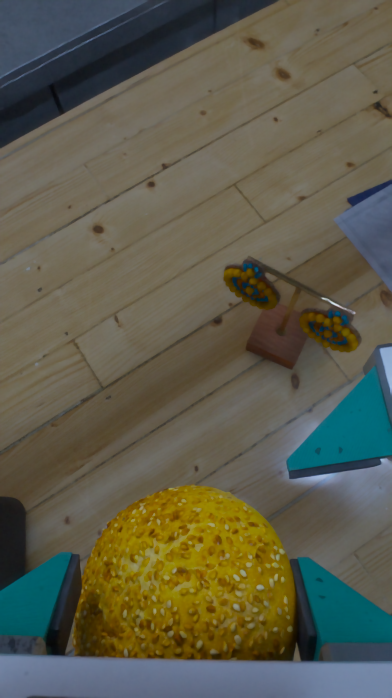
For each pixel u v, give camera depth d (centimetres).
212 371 53.4
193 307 55.6
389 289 55.2
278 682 7.9
